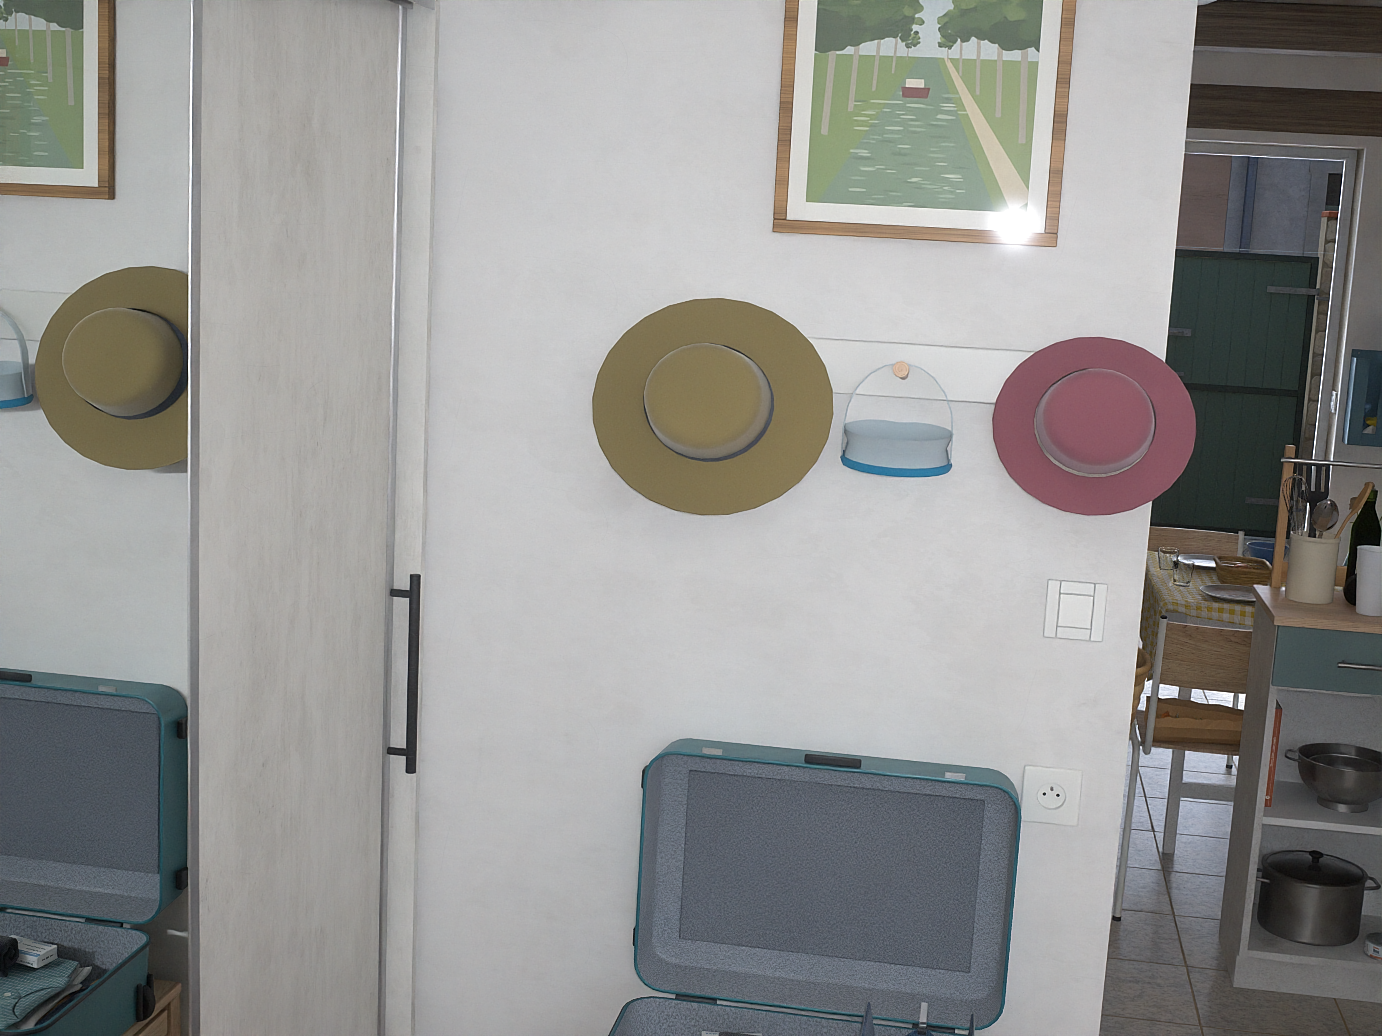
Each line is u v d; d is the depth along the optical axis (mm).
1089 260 2360
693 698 2556
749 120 2410
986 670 2474
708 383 2334
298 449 2183
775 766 2544
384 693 2571
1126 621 2428
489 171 2485
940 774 2432
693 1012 2505
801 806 2538
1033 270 2375
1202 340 10307
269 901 2203
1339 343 7001
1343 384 6908
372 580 2488
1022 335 2392
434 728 2635
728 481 2410
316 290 2199
